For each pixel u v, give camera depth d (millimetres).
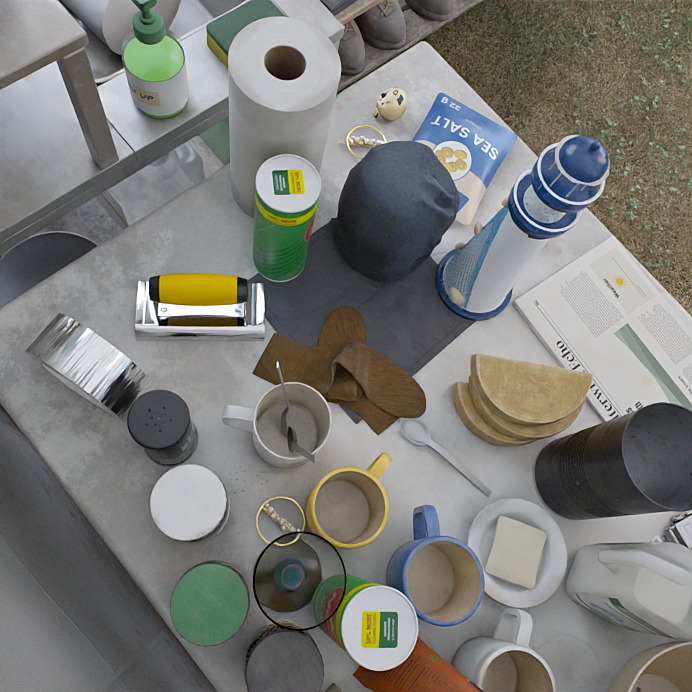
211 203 844
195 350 784
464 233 885
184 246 821
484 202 904
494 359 744
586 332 858
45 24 586
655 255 1799
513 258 723
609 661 747
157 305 782
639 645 758
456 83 957
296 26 662
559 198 607
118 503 721
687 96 1990
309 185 670
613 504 660
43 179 756
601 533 790
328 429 692
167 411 640
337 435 779
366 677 685
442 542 702
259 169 665
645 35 2033
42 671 560
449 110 908
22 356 753
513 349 845
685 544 799
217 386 775
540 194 620
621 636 758
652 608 608
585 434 707
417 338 829
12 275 1335
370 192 697
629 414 642
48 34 584
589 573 721
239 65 639
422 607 729
